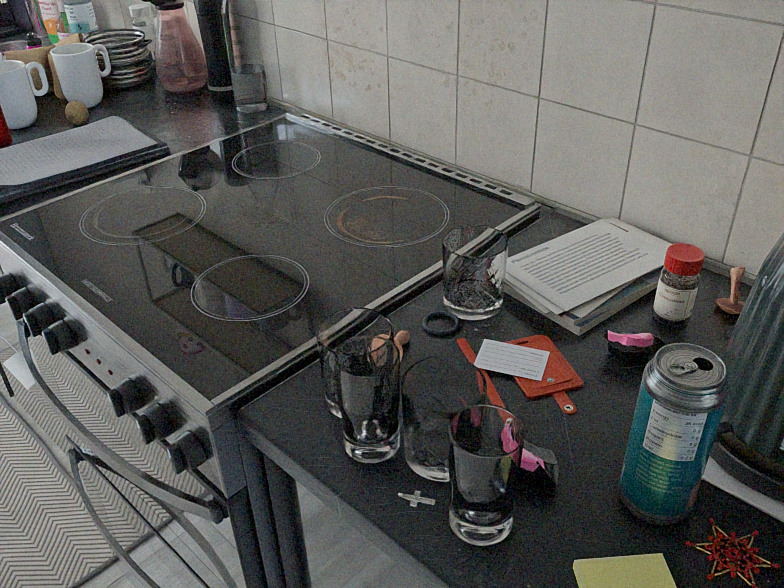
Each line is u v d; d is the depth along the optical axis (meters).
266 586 1.015
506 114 1.136
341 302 0.933
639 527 0.663
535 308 0.934
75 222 1.122
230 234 1.080
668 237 1.030
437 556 0.644
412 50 1.216
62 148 1.341
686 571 0.625
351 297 0.942
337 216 1.116
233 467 0.844
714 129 0.919
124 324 0.907
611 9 0.945
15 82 1.415
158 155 1.347
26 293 1.092
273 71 1.507
